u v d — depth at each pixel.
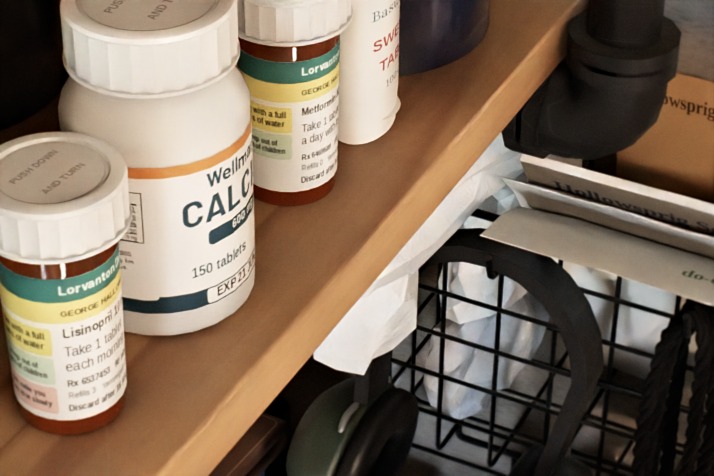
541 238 0.843
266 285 0.537
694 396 0.873
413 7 0.626
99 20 0.481
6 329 0.475
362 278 0.559
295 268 0.544
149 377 0.502
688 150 0.973
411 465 1.232
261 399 0.514
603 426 0.951
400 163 0.591
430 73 0.639
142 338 0.517
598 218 0.877
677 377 0.899
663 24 0.671
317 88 0.551
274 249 0.552
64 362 0.468
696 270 0.824
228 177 0.500
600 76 0.657
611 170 1.046
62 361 0.468
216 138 0.491
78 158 0.462
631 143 0.682
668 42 0.660
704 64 0.985
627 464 1.140
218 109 0.492
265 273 0.542
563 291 0.892
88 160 0.462
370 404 0.954
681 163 0.979
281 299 0.532
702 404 0.875
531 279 0.886
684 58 0.990
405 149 0.598
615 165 1.043
